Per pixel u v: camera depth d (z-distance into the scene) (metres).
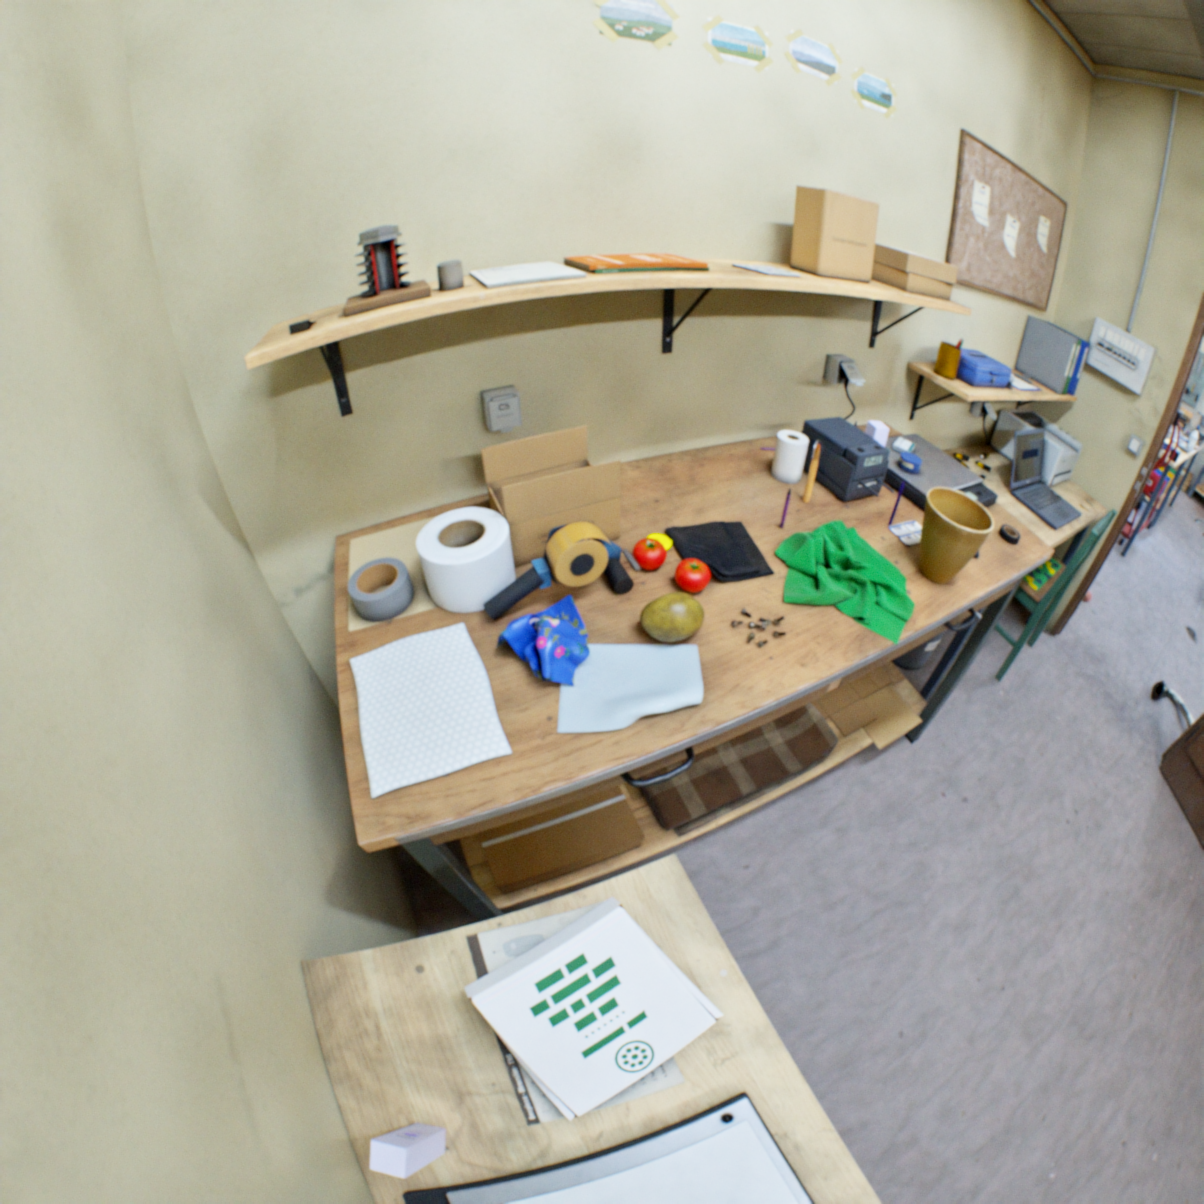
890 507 1.096
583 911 0.643
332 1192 0.244
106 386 0.400
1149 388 1.142
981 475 1.529
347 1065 0.435
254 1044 0.329
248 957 0.424
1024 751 1.550
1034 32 0.508
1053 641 1.957
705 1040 0.498
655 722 0.702
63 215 0.231
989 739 1.611
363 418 0.892
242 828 0.570
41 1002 0.117
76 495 0.343
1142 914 0.932
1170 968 0.731
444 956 0.581
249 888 0.514
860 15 0.528
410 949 0.583
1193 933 0.776
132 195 0.368
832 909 1.244
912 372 1.375
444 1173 0.336
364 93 0.474
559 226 0.790
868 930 1.178
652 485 1.132
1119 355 1.178
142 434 0.506
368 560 0.957
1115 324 1.178
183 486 0.642
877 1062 0.871
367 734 0.673
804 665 0.769
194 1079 0.212
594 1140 0.392
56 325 0.274
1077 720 1.614
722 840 1.436
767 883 1.326
